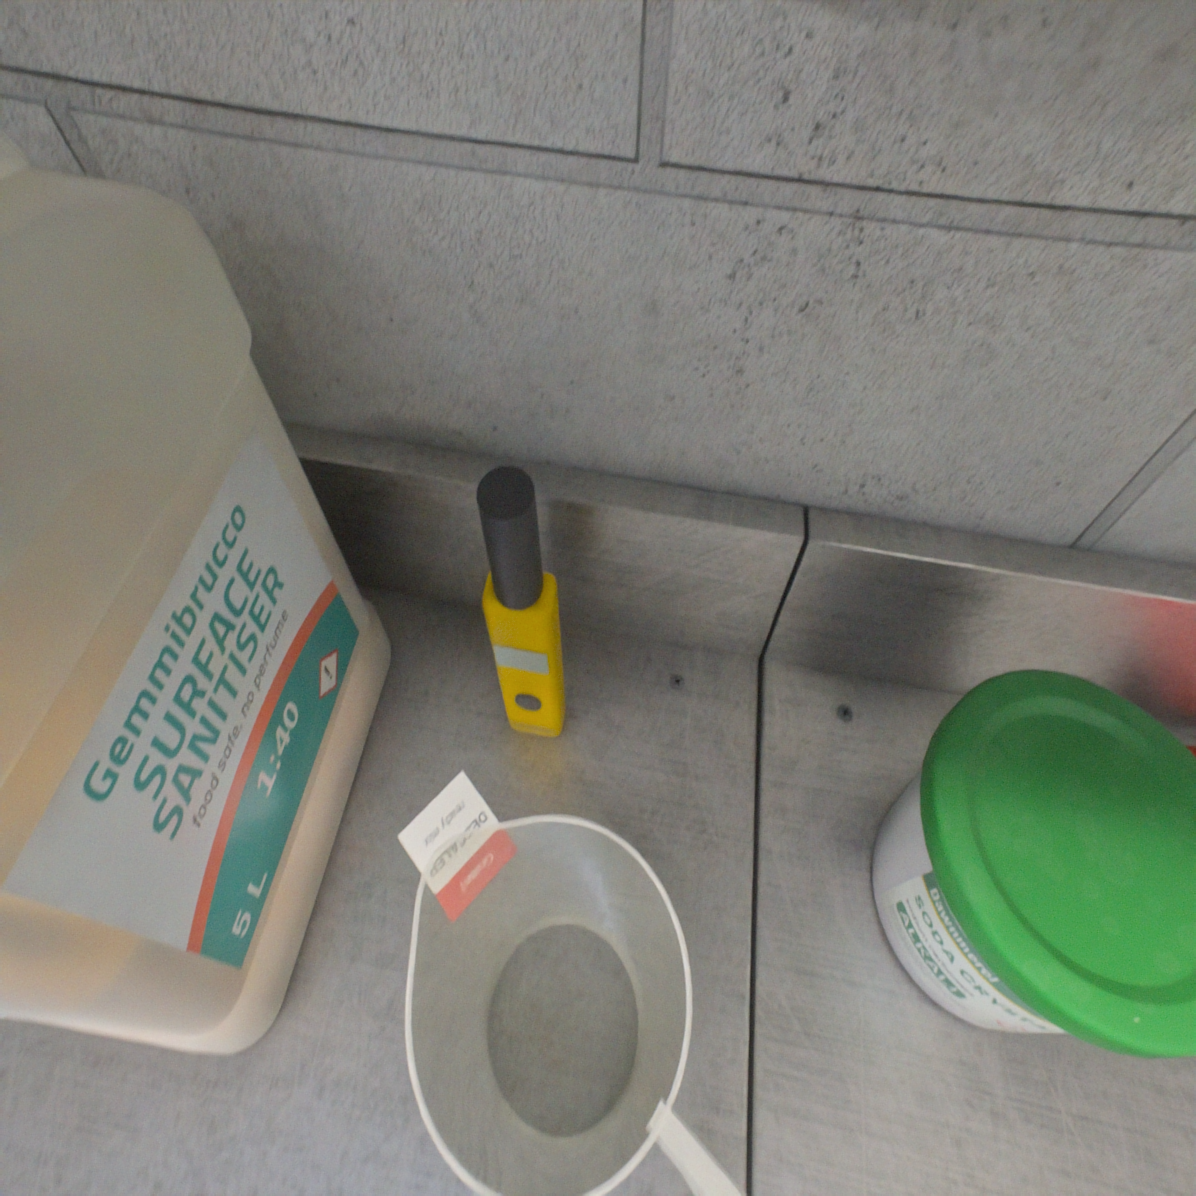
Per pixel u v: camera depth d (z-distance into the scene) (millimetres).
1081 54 180
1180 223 206
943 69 186
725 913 326
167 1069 294
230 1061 295
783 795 354
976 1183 279
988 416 266
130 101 235
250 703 254
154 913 215
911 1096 292
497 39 199
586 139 216
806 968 315
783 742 368
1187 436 259
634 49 195
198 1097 289
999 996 256
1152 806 255
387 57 209
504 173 228
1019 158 199
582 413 303
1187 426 255
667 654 393
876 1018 306
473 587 390
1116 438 264
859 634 357
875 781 358
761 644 381
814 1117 288
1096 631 321
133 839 202
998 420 267
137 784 201
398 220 248
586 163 221
